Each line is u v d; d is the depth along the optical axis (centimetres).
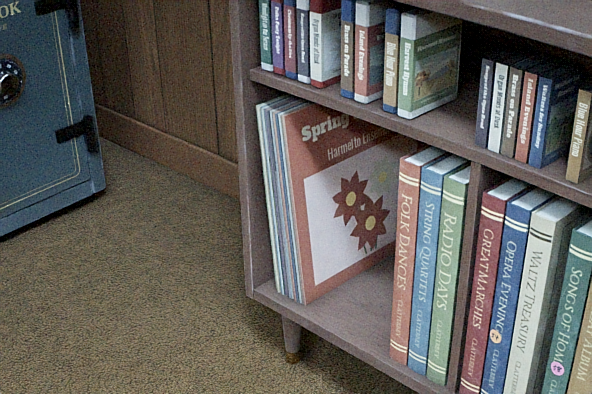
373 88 114.7
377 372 155.9
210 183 207.3
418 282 122.8
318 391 152.7
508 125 100.9
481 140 104.7
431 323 125.2
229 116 192.6
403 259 122.7
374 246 152.1
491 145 104.0
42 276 182.9
